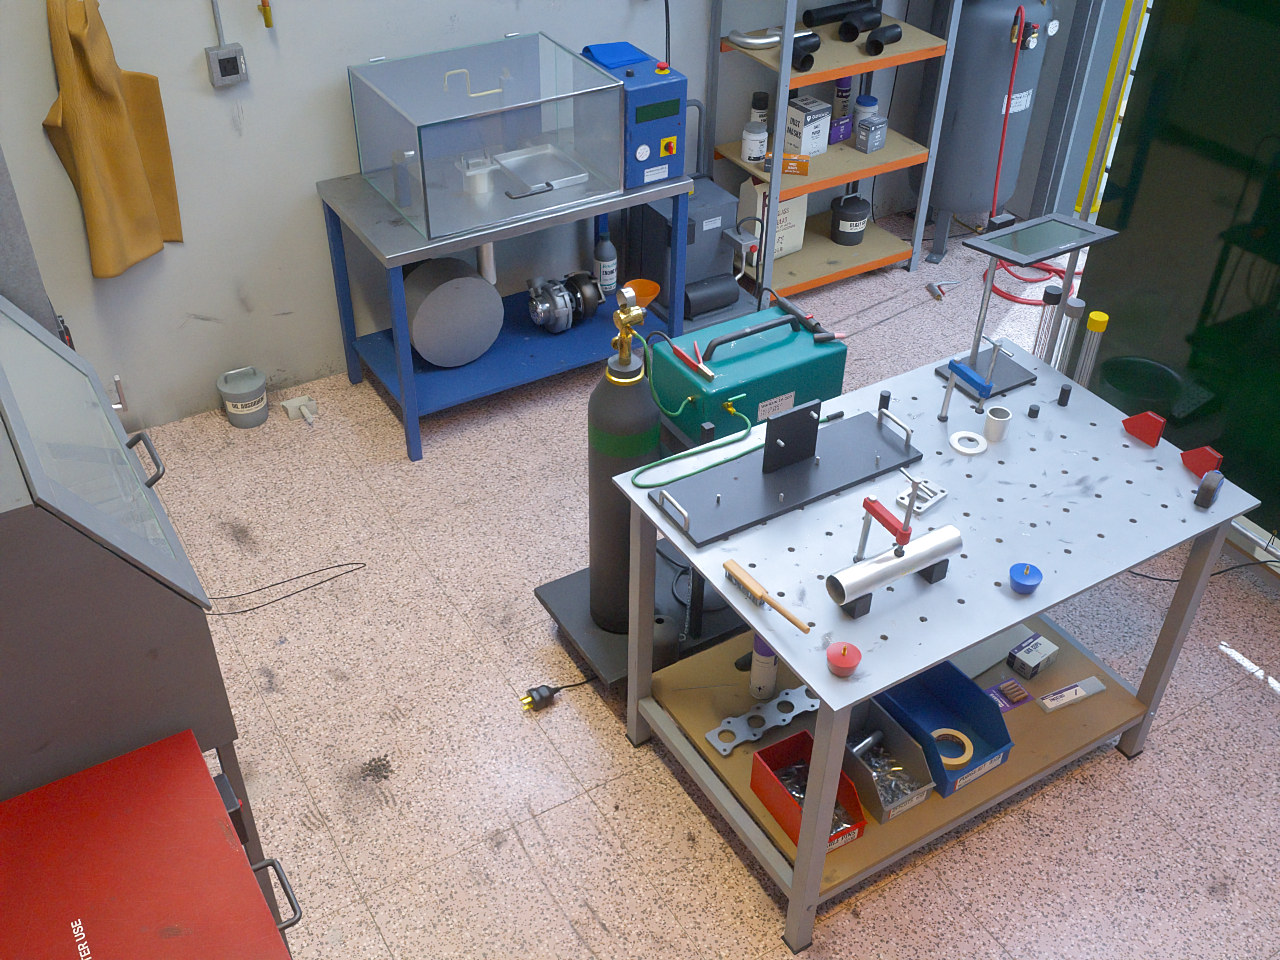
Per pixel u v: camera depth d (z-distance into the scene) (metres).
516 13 4.306
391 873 3.025
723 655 3.333
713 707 3.190
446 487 4.188
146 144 3.872
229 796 2.214
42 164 3.764
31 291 2.584
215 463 4.267
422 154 3.698
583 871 3.040
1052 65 5.397
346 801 3.188
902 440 2.951
